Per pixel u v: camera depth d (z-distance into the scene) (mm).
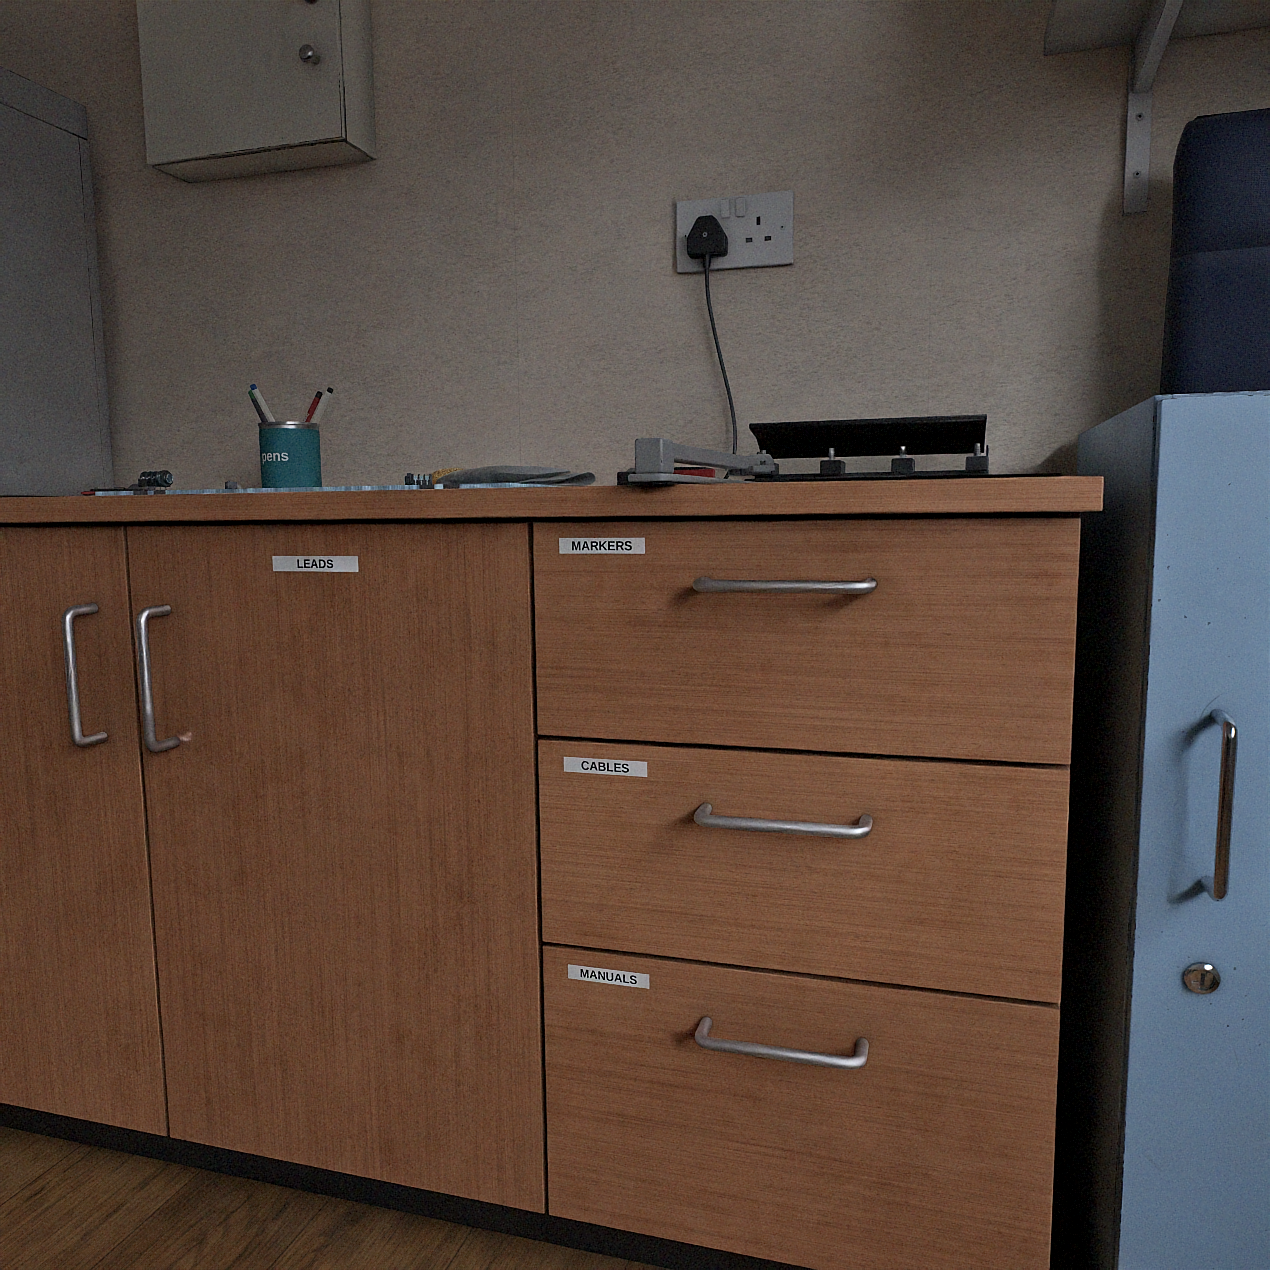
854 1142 830
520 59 1296
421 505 860
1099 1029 907
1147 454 760
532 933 894
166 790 994
